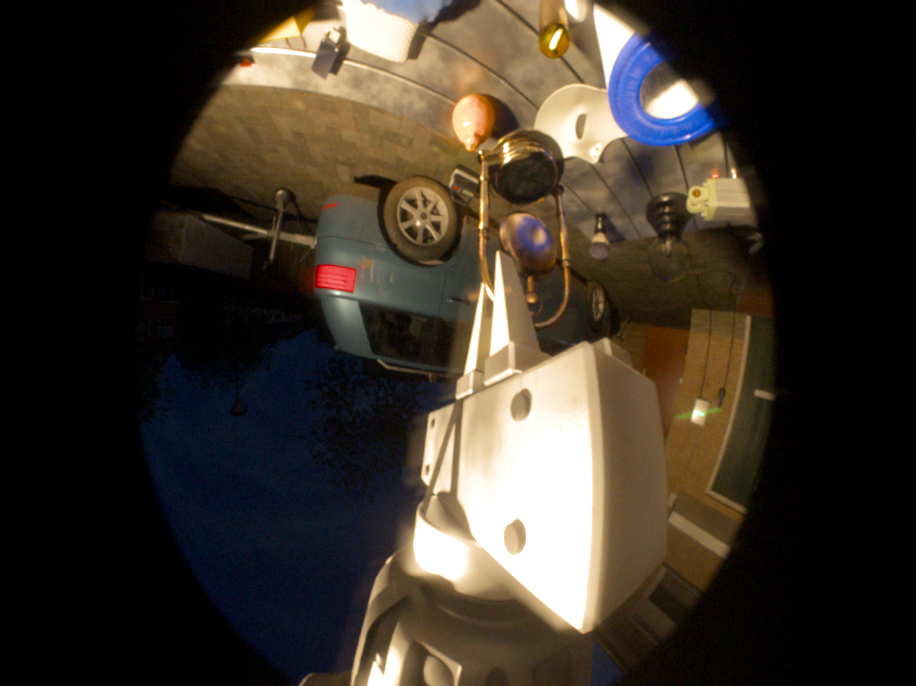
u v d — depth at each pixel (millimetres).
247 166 1029
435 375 1912
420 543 57
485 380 82
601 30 65
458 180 1175
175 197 1027
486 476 51
